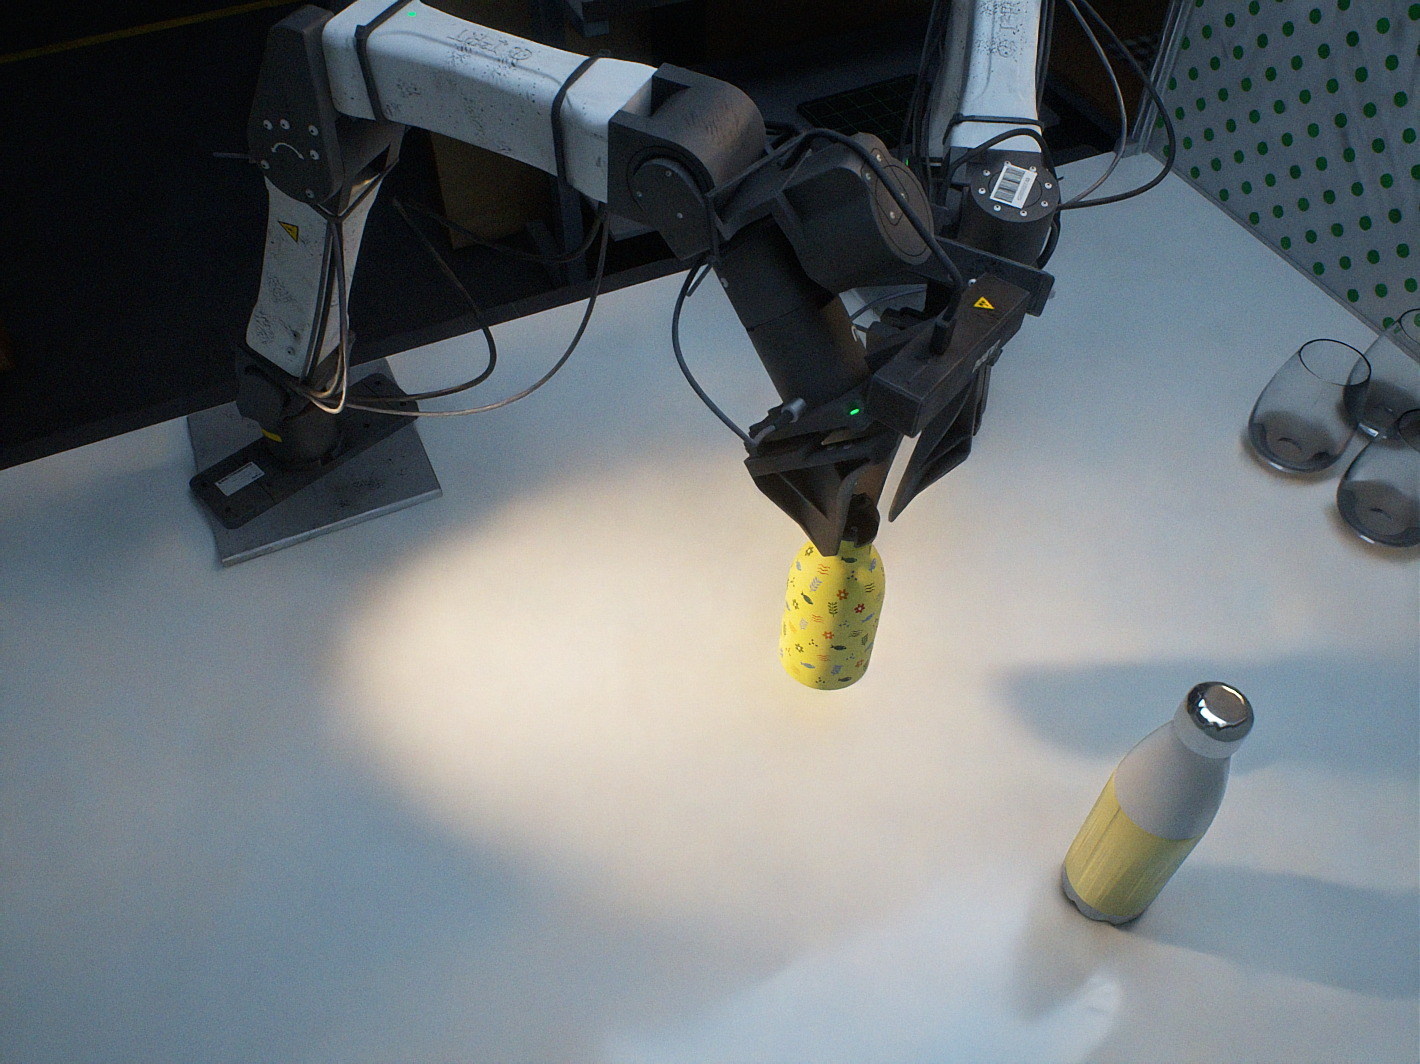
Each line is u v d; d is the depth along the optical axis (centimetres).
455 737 84.3
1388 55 103.7
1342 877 77.7
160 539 96.2
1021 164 73.9
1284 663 89.1
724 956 74.1
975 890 77.1
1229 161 125.2
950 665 88.8
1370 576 94.7
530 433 104.7
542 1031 70.9
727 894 76.8
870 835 79.6
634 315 115.6
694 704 86.3
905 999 72.4
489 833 79.5
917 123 100.8
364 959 73.7
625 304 116.7
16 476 100.8
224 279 241.5
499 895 76.6
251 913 75.5
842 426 66.4
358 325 232.0
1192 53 124.8
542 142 62.2
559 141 60.7
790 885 77.2
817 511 70.2
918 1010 71.9
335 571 94.2
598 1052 70.1
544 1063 69.7
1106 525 98.1
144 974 72.8
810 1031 71.1
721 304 116.8
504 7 213.4
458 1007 71.8
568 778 82.3
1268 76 116.7
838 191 57.5
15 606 91.5
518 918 75.6
